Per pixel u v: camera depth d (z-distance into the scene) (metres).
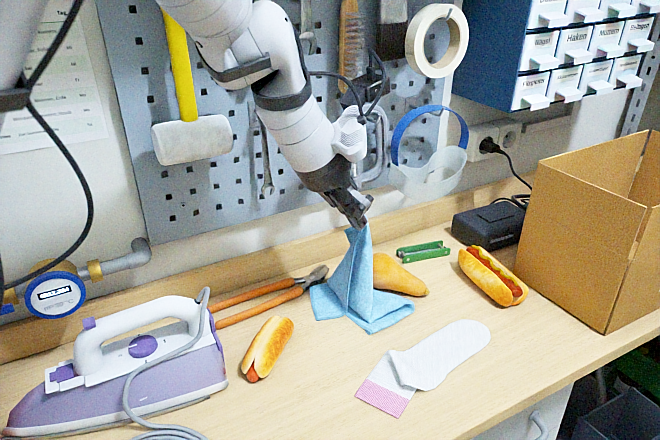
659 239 0.751
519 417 0.795
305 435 0.658
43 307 0.693
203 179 0.794
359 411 0.690
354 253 0.847
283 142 0.622
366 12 0.805
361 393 0.713
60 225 0.738
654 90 1.335
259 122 0.766
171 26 0.625
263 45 0.523
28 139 0.667
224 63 0.513
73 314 0.790
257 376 0.727
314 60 0.798
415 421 0.676
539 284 0.901
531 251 0.898
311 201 0.919
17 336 0.762
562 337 0.814
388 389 0.719
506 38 0.846
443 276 0.957
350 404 0.700
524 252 0.913
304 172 0.657
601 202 0.756
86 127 0.695
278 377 0.743
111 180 0.744
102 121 0.701
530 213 0.878
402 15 0.791
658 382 1.466
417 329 0.830
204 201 0.812
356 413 0.687
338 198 0.712
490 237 0.996
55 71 0.648
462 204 1.134
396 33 0.802
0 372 0.758
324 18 0.775
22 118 0.654
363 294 0.830
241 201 0.868
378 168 0.911
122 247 0.799
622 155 0.957
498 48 0.865
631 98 1.301
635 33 0.947
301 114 0.594
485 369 0.755
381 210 1.043
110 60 0.657
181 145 0.671
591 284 0.807
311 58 0.794
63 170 0.706
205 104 0.743
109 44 0.648
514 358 0.774
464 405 0.698
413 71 0.902
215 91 0.742
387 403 0.698
